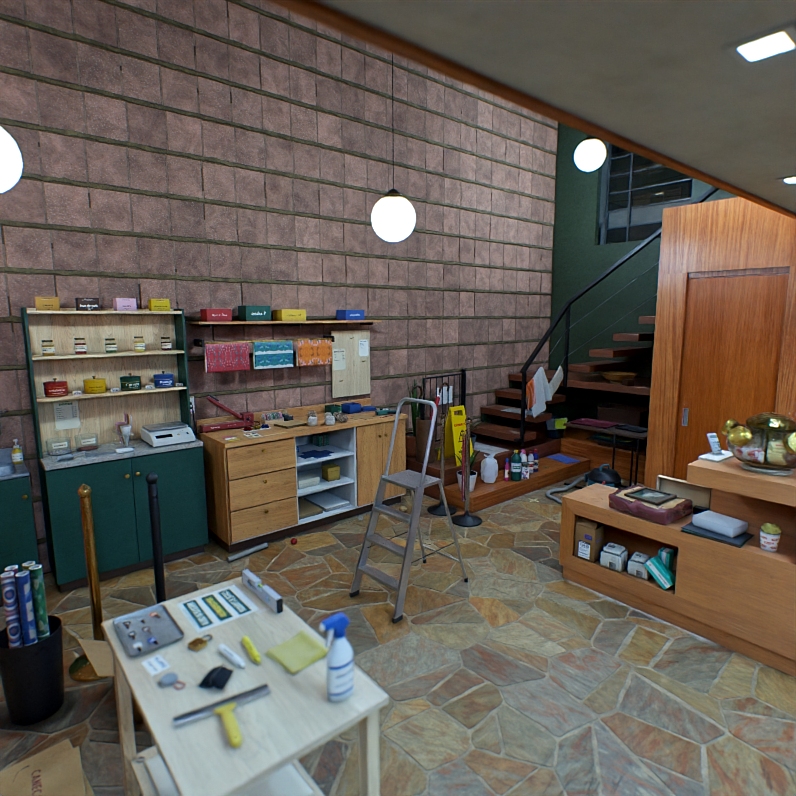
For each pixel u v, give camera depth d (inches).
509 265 264.32
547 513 192.32
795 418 146.14
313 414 188.34
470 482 197.19
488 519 187.08
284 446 165.65
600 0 36.05
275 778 70.48
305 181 186.66
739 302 155.21
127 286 153.63
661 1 36.19
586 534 137.56
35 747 88.35
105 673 89.27
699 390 166.14
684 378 169.24
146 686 58.65
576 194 273.00
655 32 40.14
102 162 146.03
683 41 41.47
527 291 276.16
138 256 154.66
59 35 136.64
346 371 205.46
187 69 157.57
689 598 118.34
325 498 192.74
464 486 184.70
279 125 178.05
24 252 137.16
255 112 172.26
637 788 80.17
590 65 45.38
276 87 175.83
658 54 43.52
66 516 134.61
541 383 232.53
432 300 232.97
